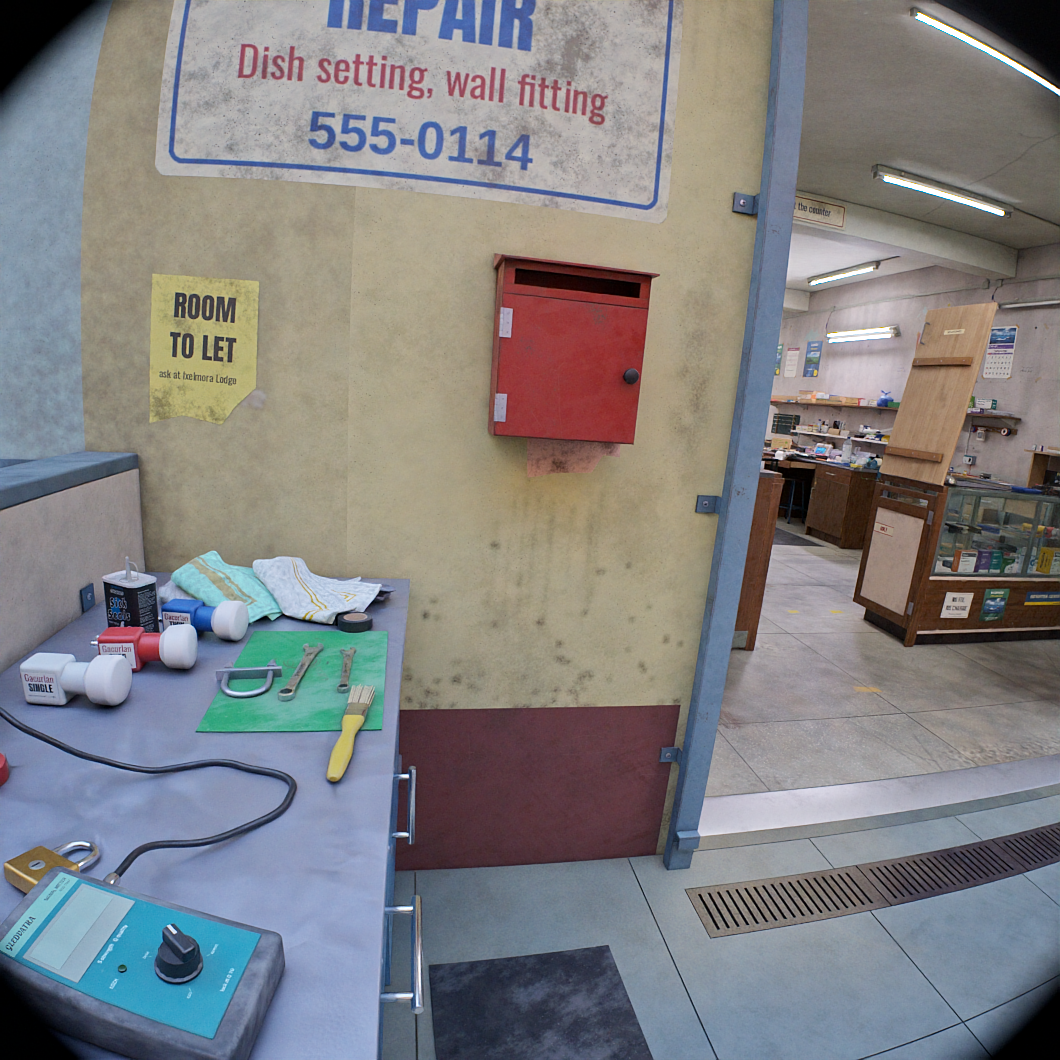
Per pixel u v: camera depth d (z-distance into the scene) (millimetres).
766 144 1159
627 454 1305
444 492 1256
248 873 464
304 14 994
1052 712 2498
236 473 1175
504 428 1126
